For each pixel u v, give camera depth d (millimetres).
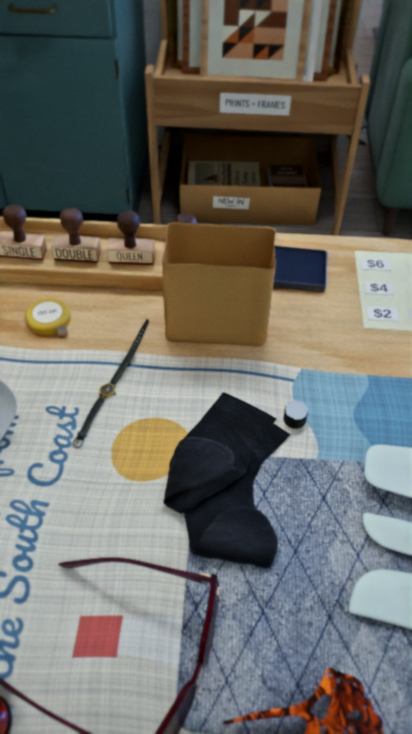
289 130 2039
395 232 2352
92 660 578
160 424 732
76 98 1941
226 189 2265
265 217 2348
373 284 874
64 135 2033
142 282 853
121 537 649
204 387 765
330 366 788
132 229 839
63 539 647
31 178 2156
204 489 663
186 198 2296
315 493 677
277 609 603
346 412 746
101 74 1883
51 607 606
